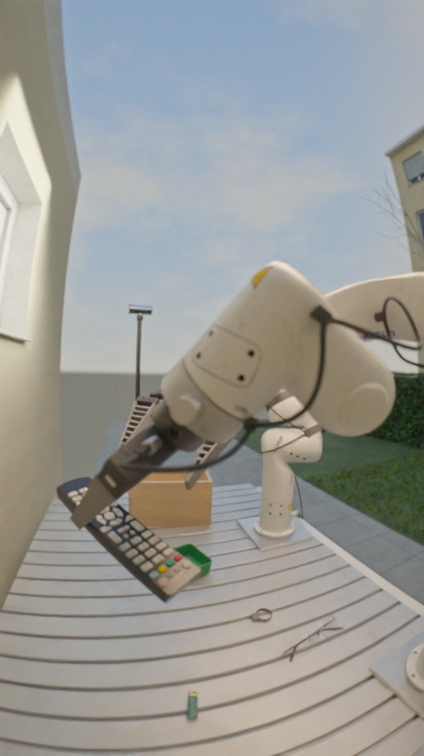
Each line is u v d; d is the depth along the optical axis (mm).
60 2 461
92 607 448
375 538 1891
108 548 249
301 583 546
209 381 198
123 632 393
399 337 276
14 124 598
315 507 2589
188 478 312
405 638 308
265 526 757
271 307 178
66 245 1578
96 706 223
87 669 293
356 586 494
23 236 1014
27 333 1041
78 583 515
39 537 673
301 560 627
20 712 174
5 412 830
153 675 301
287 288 174
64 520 793
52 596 461
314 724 187
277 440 757
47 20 467
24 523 906
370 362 186
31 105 659
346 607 443
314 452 728
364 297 269
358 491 2854
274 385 197
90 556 626
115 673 296
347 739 143
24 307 1019
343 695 234
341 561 599
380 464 3642
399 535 1861
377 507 2343
